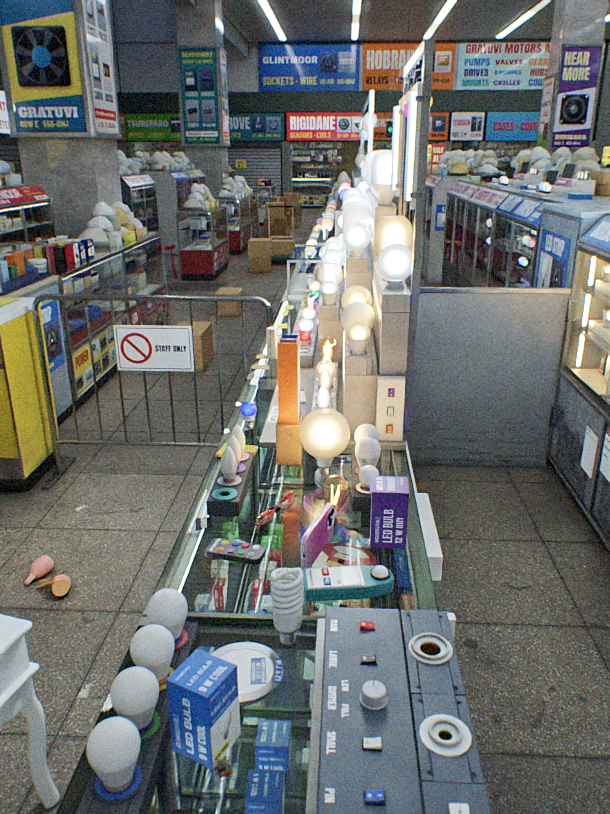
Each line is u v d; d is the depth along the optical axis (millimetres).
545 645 2437
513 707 2164
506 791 1878
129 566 2906
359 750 777
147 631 902
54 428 3633
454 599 2689
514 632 2503
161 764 840
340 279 2462
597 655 2388
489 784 1899
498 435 3759
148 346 3435
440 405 3712
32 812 1819
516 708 2160
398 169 2021
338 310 2278
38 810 1825
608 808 1829
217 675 830
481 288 3466
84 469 3802
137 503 3431
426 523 1415
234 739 876
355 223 2198
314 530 1238
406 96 1759
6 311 3292
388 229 1734
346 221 2325
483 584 2783
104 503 3431
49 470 3790
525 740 2042
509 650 2412
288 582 1040
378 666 904
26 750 2008
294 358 1565
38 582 2797
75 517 3299
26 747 2019
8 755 1992
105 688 2242
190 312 3365
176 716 837
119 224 5896
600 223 3275
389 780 739
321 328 2304
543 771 1939
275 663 985
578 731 2073
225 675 830
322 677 962
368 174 2393
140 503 3431
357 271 2228
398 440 1753
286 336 1627
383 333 1687
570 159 5488
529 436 3752
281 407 1611
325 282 2280
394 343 1694
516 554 2991
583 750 2007
